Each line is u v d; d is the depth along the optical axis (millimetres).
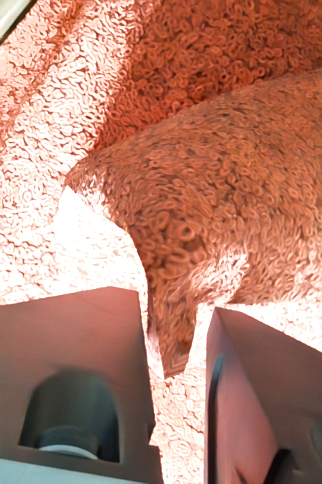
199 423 165
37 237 161
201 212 115
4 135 164
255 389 91
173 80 158
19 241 161
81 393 82
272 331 118
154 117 159
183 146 124
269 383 94
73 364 86
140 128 159
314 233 126
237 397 98
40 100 160
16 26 184
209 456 109
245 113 134
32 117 161
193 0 157
